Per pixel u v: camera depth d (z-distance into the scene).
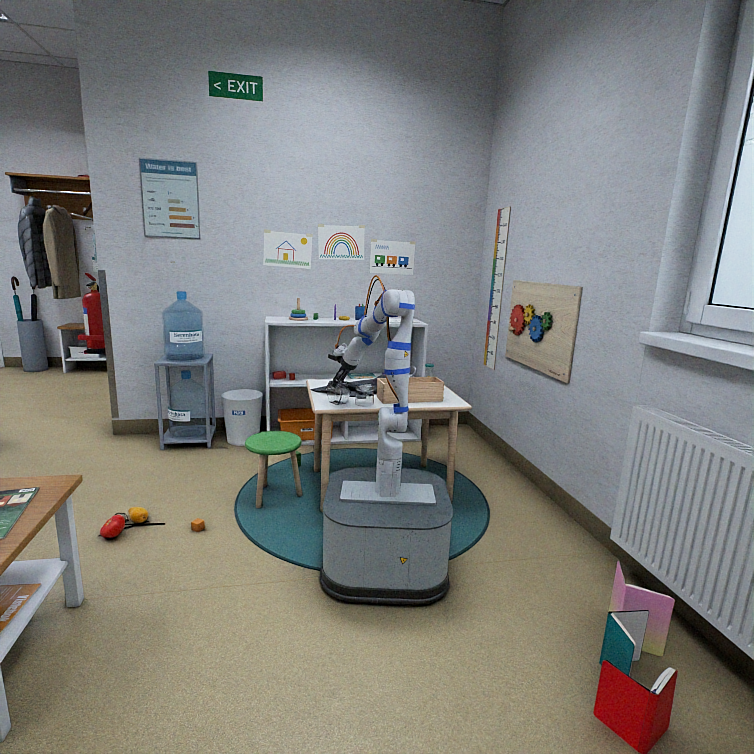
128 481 2.481
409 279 3.234
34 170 4.367
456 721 1.255
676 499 1.575
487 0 2.886
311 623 1.570
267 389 2.921
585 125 2.178
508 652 1.485
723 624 1.411
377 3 2.806
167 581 1.742
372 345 3.275
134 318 2.957
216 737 1.188
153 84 2.686
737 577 1.367
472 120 3.067
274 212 2.969
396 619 1.603
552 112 2.438
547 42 2.477
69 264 4.388
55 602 1.617
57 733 1.182
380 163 3.021
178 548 1.938
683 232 1.747
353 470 2.006
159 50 2.654
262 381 3.205
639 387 1.866
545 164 2.506
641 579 1.859
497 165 3.052
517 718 1.270
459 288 3.318
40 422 3.261
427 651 1.476
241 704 1.278
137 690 1.306
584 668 1.437
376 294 3.215
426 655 1.461
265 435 2.362
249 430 2.994
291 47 2.774
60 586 1.694
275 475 2.604
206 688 1.321
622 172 1.947
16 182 4.199
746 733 1.254
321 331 3.184
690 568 1.523
